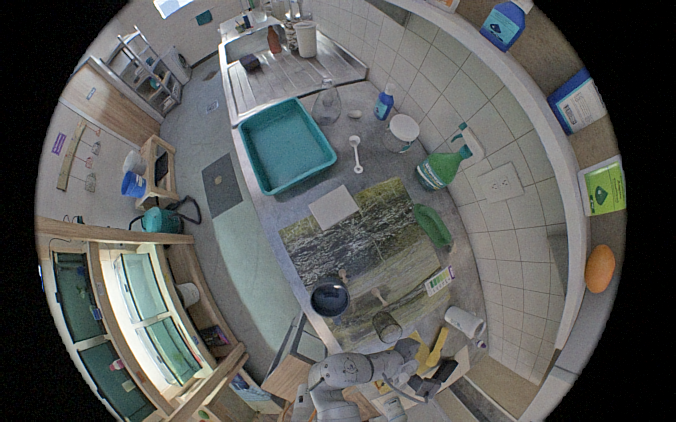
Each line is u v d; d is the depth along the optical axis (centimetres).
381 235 48.7
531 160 17.0
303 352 123.4
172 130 155.1
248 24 45.6
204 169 145.4
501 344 32.5
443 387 39.1
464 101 27.2
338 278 47.0
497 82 15.4
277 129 53.0
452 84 27.1
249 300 129.7
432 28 18.2
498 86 15.8
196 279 121.2
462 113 30.1
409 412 93.4
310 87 56.5
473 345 42.3
